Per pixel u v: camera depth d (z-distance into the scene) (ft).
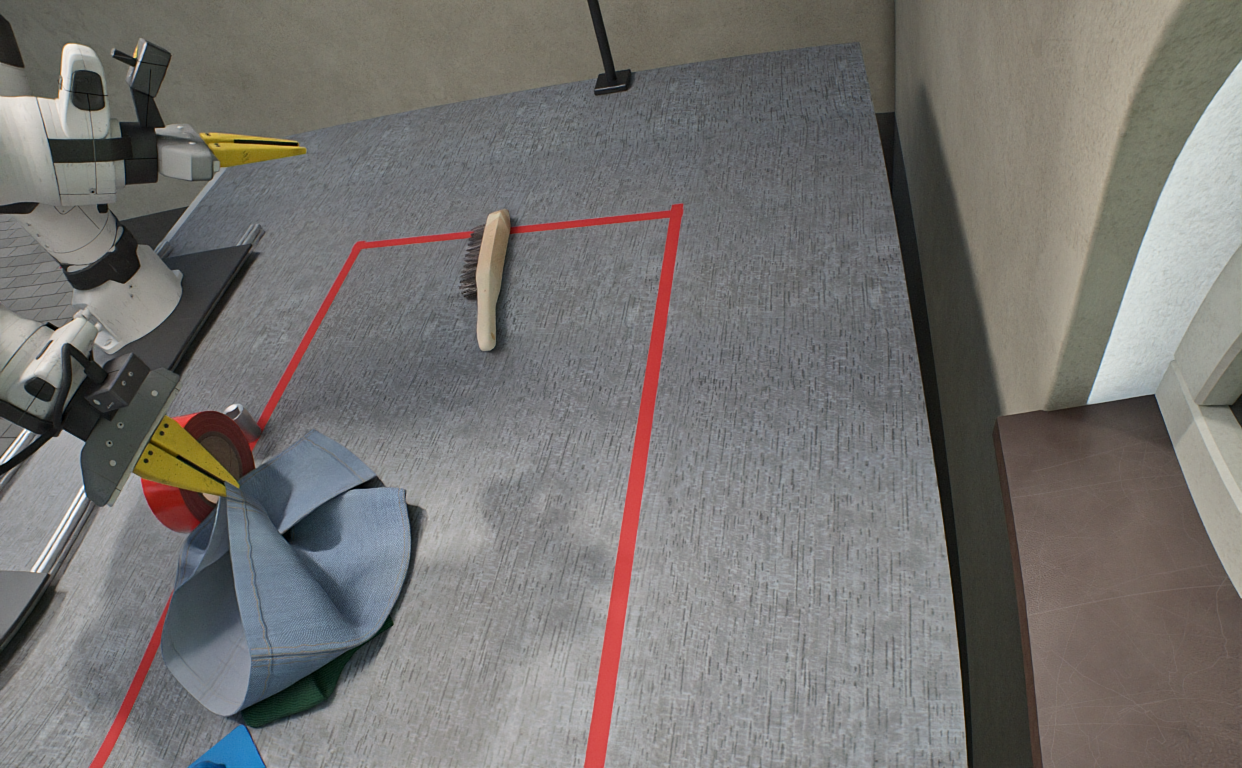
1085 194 1.680
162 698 2.316
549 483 2.508
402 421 2.883
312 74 6.969
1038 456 2.084
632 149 3.762
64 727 2.330
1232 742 1.490
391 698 2.140
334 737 2.099
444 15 6.303
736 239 3.099
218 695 2.255
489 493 2.544
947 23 3.343
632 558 2.243
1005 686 2.538
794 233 3.033
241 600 2.110
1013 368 2.518
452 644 2.206
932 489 2.148
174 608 2.366
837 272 2.825
